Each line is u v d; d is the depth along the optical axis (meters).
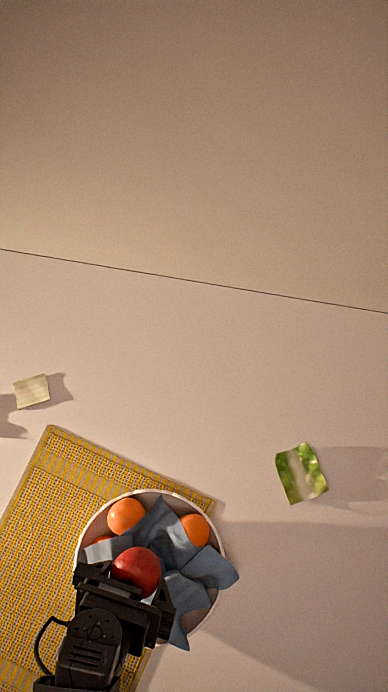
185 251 0.968
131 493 0.952
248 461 1.038
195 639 0.981
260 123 0.596
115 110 0.618
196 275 1.072
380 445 1.043
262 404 1.058
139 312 1.093
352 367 1.070
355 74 0.505
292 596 0.994
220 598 0.994
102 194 0.816
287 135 0.608
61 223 0.943
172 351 1.078
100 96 0.599
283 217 0.788
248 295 1.098
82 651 0.602
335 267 0.924
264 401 1.059
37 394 1.057
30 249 1.092
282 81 0.530
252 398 1.060
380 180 0.660
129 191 0.793
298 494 1.019
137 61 0.537
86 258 1.086
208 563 0.928
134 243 0.973
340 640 0.980
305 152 0.632
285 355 1.075
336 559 1.005
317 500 1.024
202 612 0.933
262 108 0.572
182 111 0.599
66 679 0.598
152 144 0.669
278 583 0.998
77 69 0.563
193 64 0.528
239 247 0.913
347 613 0.988
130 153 0.697
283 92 0.544
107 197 0.822
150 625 0.725
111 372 1.071
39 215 0.927
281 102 0.558
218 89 0.556
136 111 0.613
